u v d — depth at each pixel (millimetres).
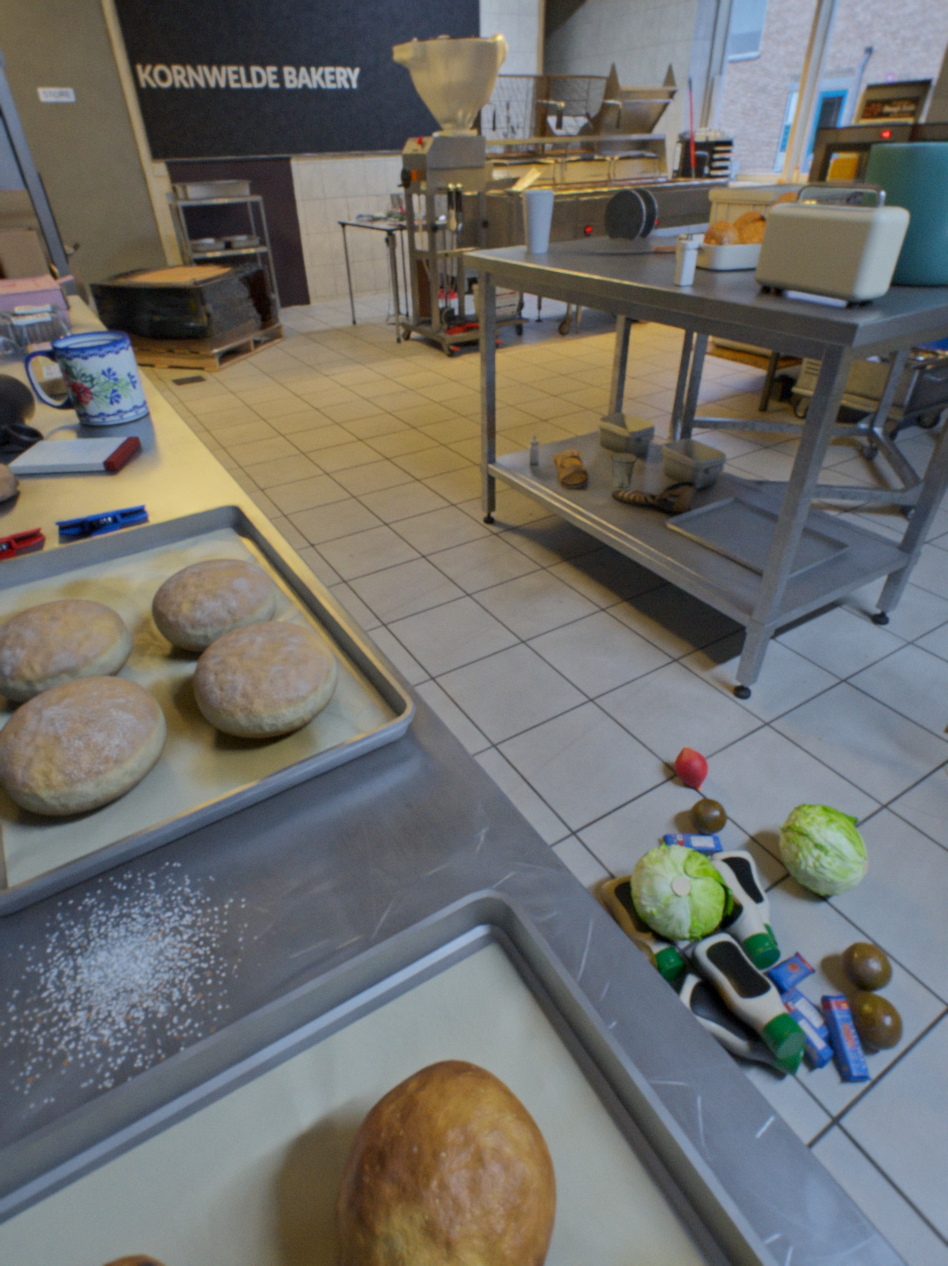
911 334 1311
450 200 4154
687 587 1746
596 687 1770
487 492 2466
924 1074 1024
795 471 1372
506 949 271
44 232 2077
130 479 686
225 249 5380
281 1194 209
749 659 1642
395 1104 187
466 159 4139
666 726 1645
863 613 2005
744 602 1644
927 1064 1035
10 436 739
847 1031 1037
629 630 1971
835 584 1697
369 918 287
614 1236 199
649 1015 252
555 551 2363
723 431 3271
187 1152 218
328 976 248
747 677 1667
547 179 4944
